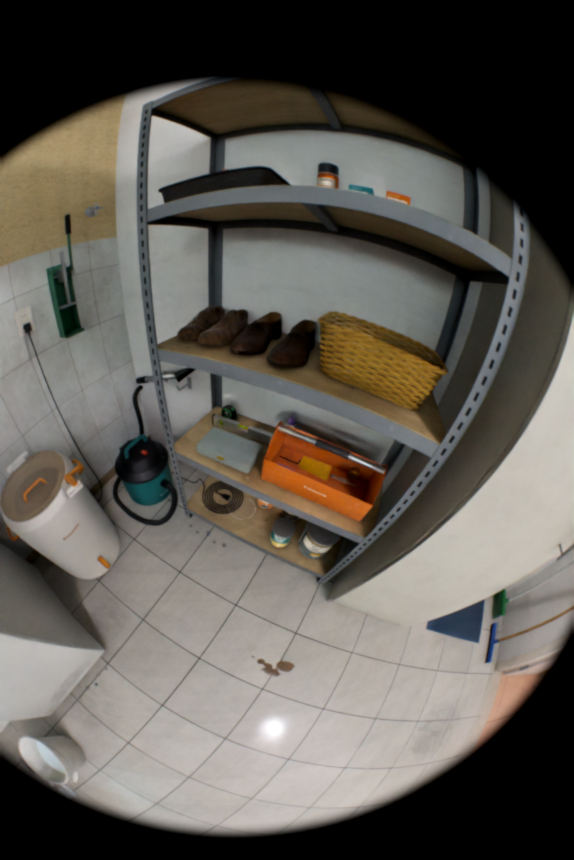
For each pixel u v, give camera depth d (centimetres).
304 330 69.3
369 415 45.9
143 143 16.4
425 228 15.9
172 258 74.7
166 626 91.7
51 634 49.4
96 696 57.8
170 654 81.7
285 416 102.7
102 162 33.1
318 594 104.1
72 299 74.2
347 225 38.7
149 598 101.0
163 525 131.1
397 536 62.2
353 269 50.6
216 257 67.6
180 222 46.8
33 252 45.4
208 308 70.7
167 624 92.5
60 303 71.8
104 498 141.2
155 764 34.4
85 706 51.5
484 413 31.6
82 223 54.2
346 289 56.4
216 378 107.9
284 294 68.1
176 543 123.9
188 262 73.7
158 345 67.1
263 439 100.2
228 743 48.6
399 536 60.7
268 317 71.8
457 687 42.7
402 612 70.4
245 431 102.3
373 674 68.4
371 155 16.9
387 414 44.8
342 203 20.4
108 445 139.7
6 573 56.1
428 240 24.2
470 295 32.6
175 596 103.2
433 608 57.8
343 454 73.1
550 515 16.1
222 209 39.7
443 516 39.7
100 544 95.0
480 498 29.3
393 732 38.1
